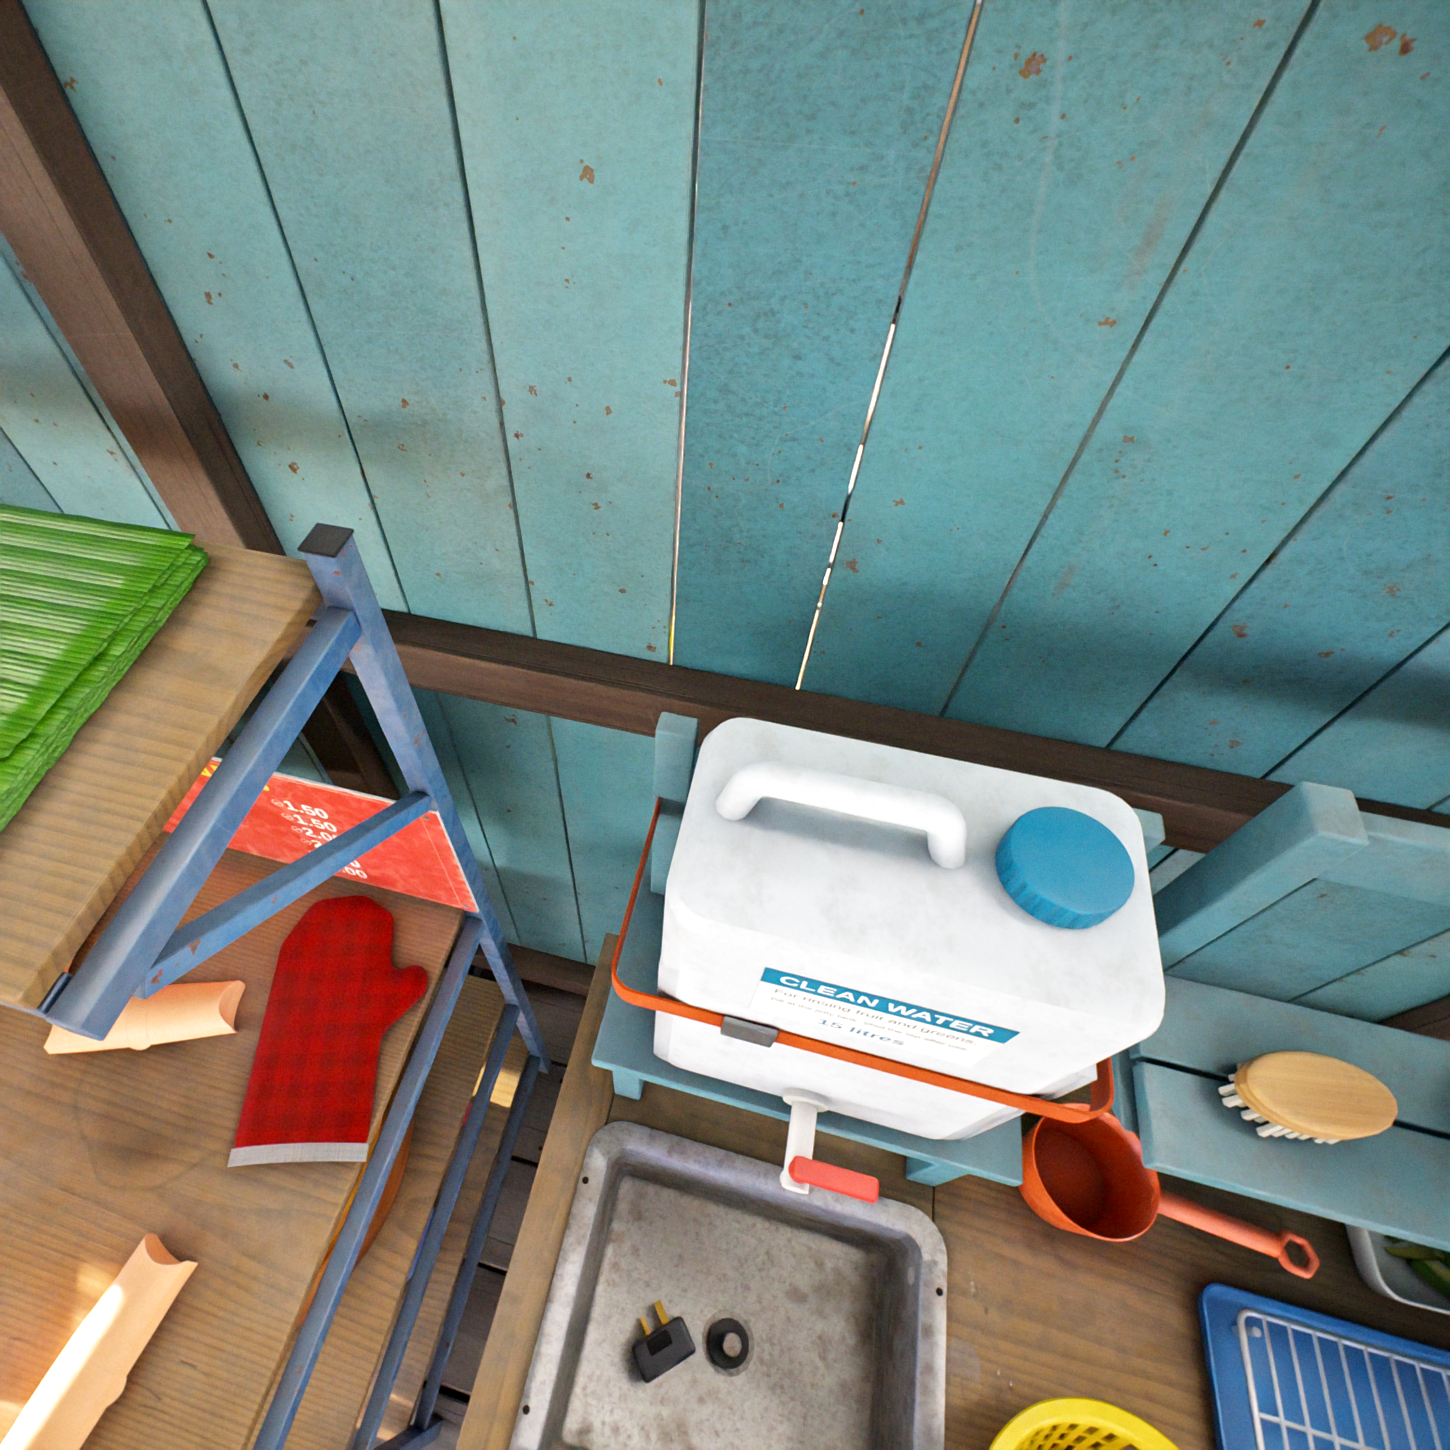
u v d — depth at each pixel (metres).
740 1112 0.902
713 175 0.432
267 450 0.689
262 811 0.854
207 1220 0.762
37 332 0.652
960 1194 0.850
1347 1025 0.606
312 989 0.875
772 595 0.666
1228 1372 0.755
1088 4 0.343
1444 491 0.461
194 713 0.452
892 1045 0.521
